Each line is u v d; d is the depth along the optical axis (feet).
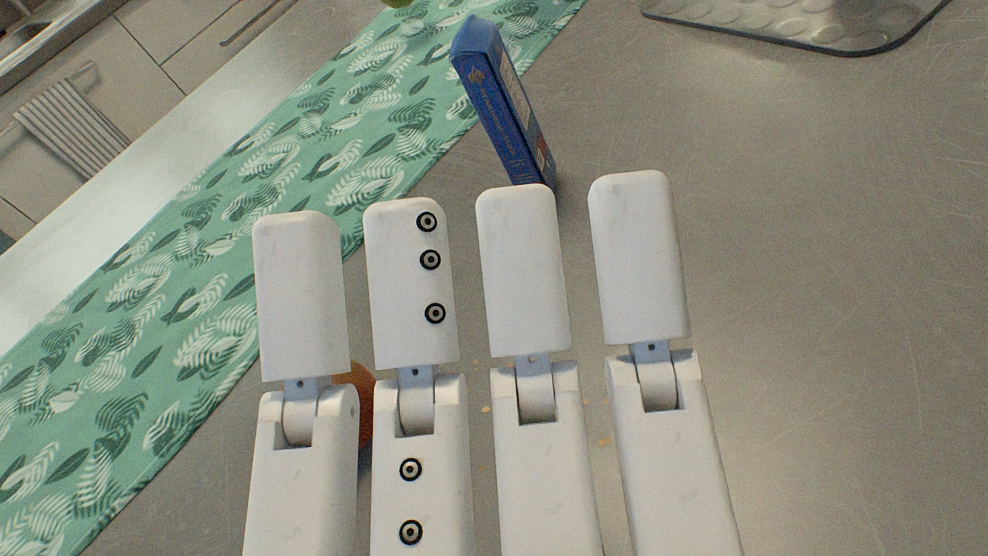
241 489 1.108
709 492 0.299
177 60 5.606
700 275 1.008
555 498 0.304
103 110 5.279
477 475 0.935
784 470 0.768
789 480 0.758
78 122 5.041
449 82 1.797
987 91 1.015
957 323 0.798
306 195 1.704
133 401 1.407
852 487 0.727
